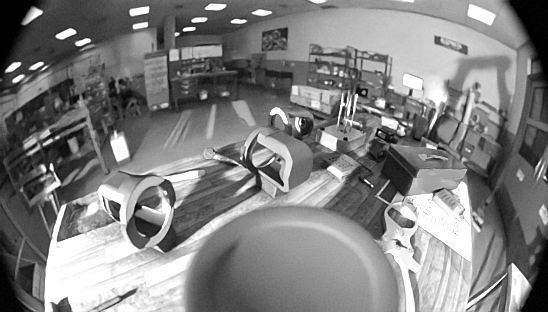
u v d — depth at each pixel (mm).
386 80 3514
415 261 204
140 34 4290
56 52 1707
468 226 244
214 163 470
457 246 209
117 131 1867
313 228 118
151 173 414
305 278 86
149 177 196
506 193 1015
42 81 1888
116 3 1630
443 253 210
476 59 1406
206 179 409
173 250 240
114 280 161
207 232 282
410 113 1639
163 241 227
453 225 260
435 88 2591
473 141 2124
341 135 560
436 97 2650
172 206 249
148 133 2901
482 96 1622
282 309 70
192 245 255
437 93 2593
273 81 7044
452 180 346
